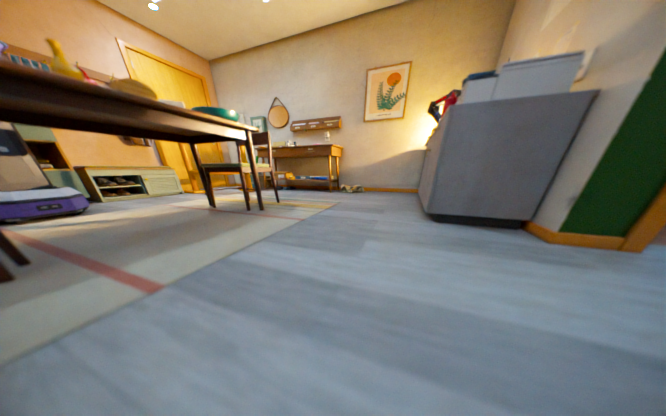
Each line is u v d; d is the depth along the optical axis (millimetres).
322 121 2591
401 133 2346
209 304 452
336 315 417
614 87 660
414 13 1889
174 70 2521
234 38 2376
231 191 2801
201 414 249
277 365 311
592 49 777
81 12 1788
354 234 935
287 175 2898
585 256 693
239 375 296
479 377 292
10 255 607
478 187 969
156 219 1217
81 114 859
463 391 274
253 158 1303
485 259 672
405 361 317
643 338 358
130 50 2122
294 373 298
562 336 363
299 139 2865
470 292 493
